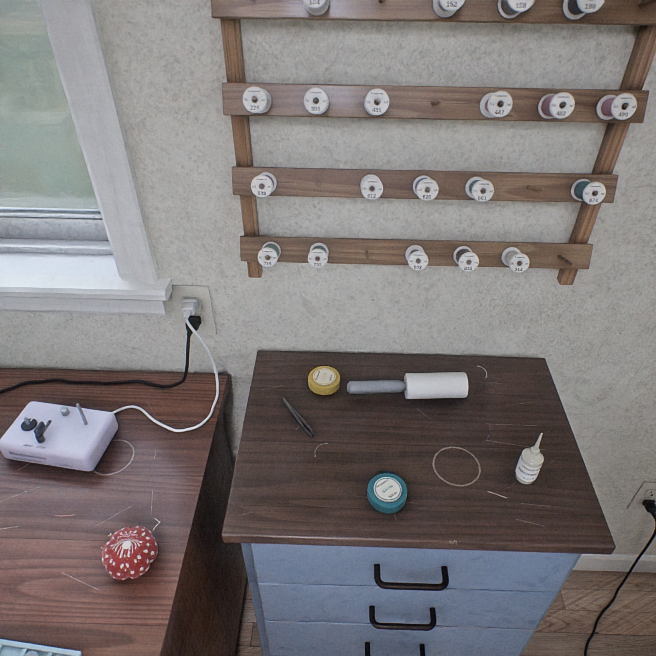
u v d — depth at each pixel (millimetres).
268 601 920
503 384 983
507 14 642
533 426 912
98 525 836
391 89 716
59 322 1036
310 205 864
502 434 898
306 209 869
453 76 735
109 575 779
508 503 803
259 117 778
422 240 865
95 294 937
